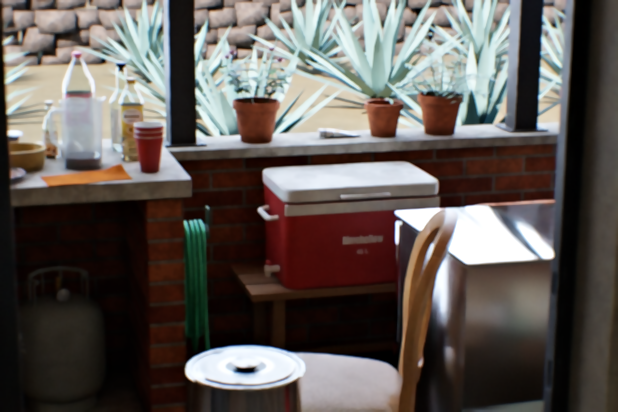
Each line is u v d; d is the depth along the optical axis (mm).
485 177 5149
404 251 4215
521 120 5162
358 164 4895
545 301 3799
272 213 4705
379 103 5098
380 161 5017
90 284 4725
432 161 5075
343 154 4968
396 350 4352
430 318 4018
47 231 4638
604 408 2067
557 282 2136
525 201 5218
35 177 4107
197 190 4854
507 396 3839
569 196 2104
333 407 3441
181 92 4779
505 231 4044
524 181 5196
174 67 4751
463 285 3742
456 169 5106
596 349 2082
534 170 5195
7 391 2000
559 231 2119
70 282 4704
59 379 4329
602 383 2069
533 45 5101
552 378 2175
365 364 3713
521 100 5142
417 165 5059
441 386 3960
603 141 2021
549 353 2207
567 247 2125
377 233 4616
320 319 5104
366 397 3490
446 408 3930
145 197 4084
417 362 3430
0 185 1925
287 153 4856
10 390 2001
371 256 4633
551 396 2183
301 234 4542
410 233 4150
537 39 5099
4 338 1980
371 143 4934
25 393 4403
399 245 4271
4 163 1919
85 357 4352
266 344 4865
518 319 3789
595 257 2068
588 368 2113
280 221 4594
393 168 4831
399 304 4311
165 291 4207
